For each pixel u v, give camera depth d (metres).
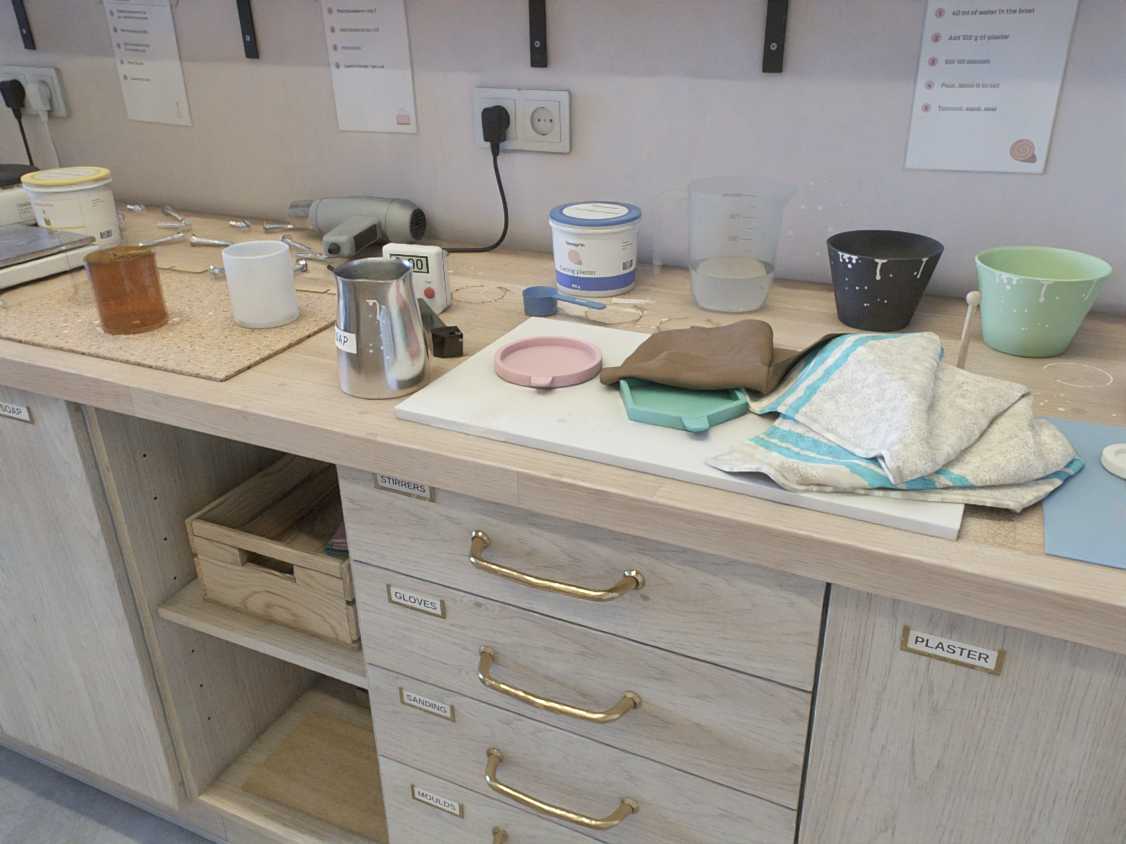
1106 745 0.691
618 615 0.849
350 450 0.857
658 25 1.184
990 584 0.635
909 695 0.747
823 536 0.678
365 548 0.965
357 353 0.894
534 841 1.043
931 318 1.090
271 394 0.927
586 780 0.962
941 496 0.694
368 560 0.971
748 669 0.808
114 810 1.581
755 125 1.182
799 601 0.756
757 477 0.733
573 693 0.917
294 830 1.332
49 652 1.361
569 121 1.282
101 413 1.114
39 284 1.275
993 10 1.023
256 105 1.515
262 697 1.484
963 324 1.070
